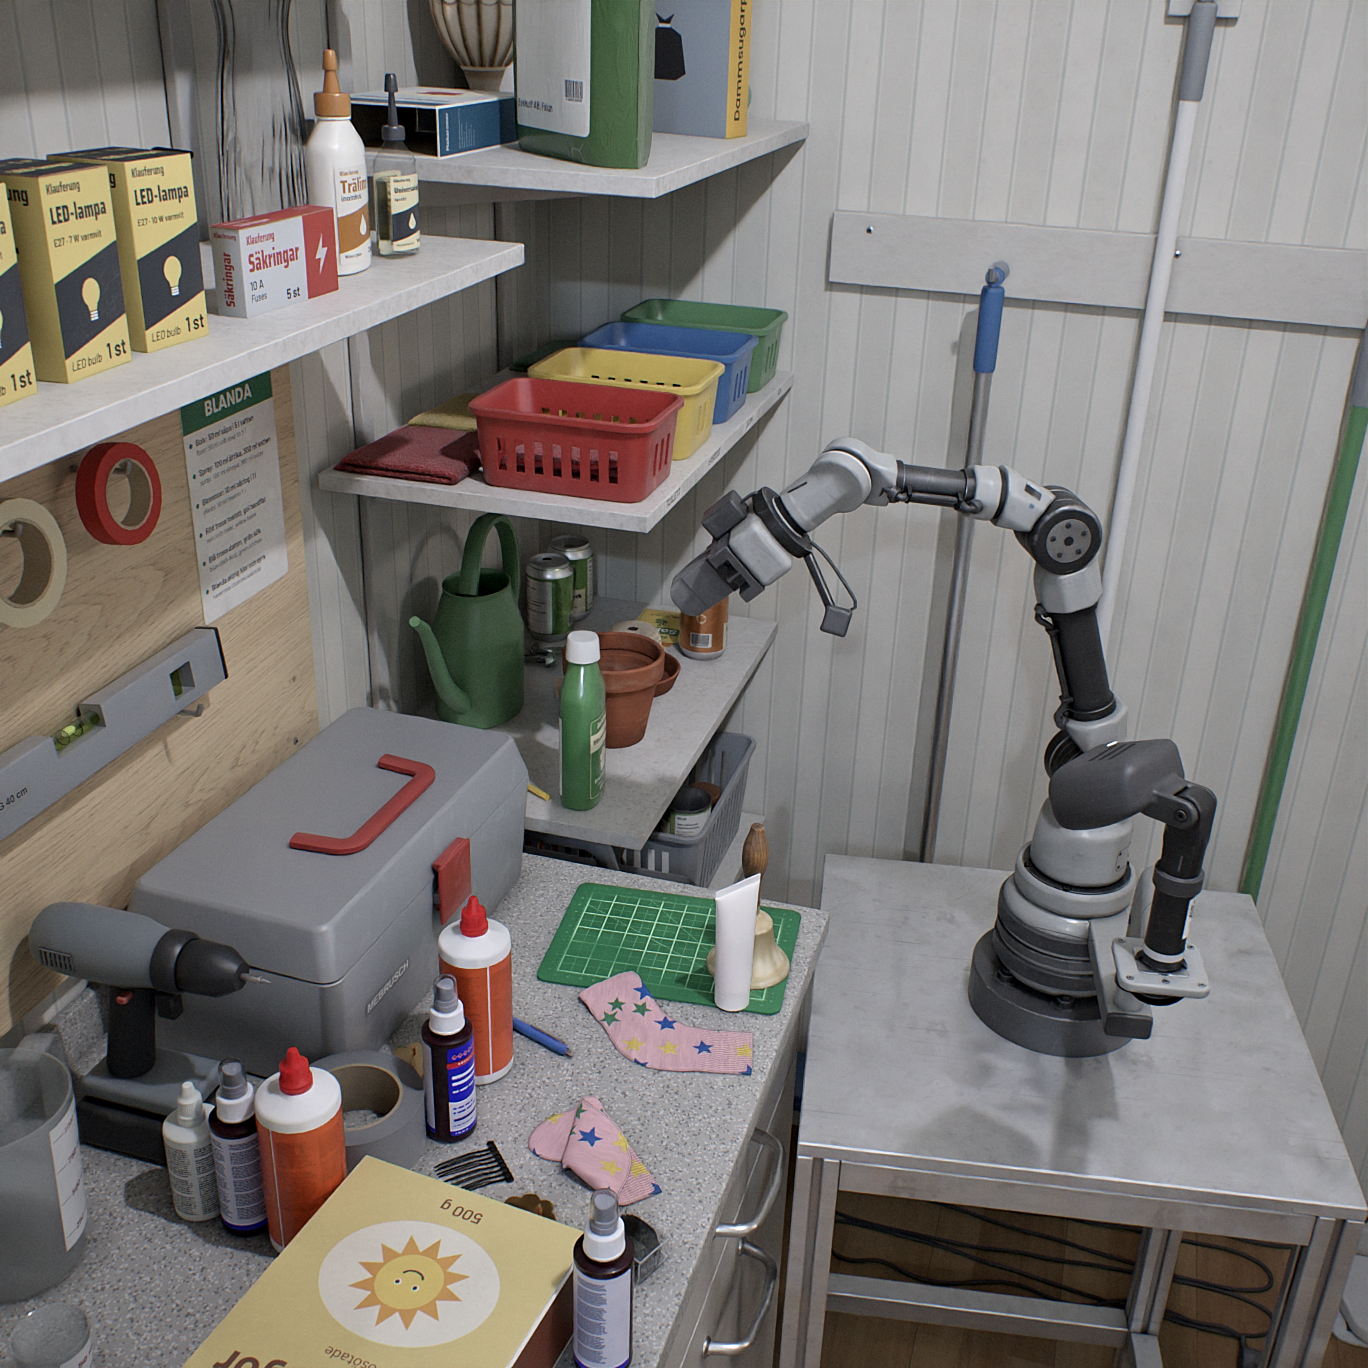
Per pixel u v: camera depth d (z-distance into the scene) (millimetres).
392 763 1463
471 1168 1222
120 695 1236
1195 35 1702
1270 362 1866
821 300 1996
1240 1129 1403
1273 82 1741
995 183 1873
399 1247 1058
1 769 1113
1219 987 1601
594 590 2273
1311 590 1904
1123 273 1854
